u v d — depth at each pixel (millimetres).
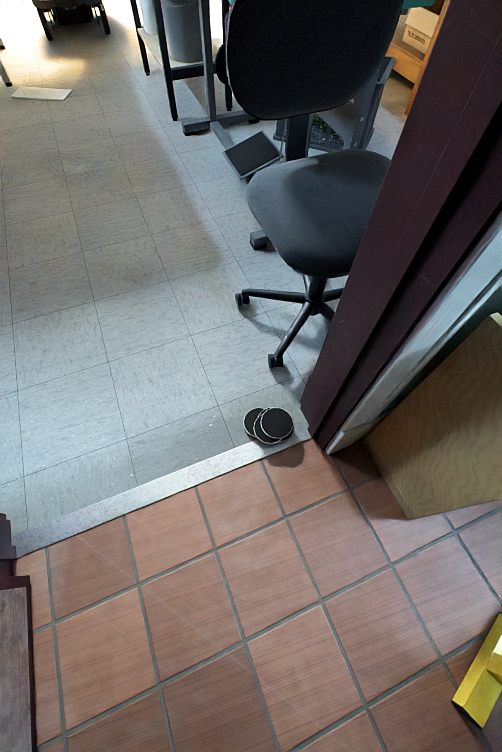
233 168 1648
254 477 980
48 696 740
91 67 2387
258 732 715
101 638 792
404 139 384
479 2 274
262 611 821
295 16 670
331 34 719
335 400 797
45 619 809
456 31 297
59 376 1140
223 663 771
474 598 838
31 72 2336
